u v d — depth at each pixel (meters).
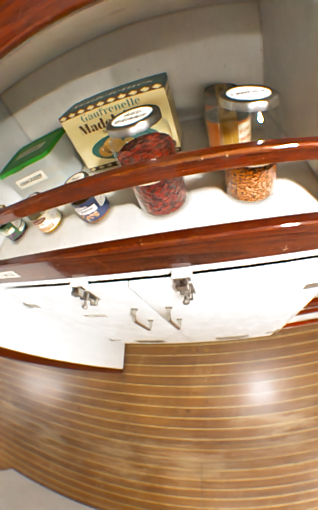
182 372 1.158
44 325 0.716
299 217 0.298
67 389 1.229
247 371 1.069
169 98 0.463
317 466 0.640
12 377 1.351
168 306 0.564
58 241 0.480
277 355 1.069
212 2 0.310
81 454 0.947
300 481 0.620
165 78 0.441
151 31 0.415
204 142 0.556
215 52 0.465
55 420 1.105
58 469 0.886
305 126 0.380
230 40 0.429
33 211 0.323
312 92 0.304
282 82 0.413
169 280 0.439
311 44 0.237
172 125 0.492
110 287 0.465
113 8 0.158
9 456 0.944
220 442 0.876
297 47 0.283
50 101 0.569
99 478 0.840
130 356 1.285
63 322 0.826
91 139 0.525
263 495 0.630
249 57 0.466
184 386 1.108
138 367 1.233
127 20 0.308
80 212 0.437
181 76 0.534
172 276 0.413
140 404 1.096
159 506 0.697
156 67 0.509
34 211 0.323
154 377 1.177
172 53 0.473
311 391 0.896
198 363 1.167
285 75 0.383
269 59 0.430
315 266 0.375
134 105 0.446
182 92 0.580
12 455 0.950
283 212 0.364
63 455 0.948
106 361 1.086
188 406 1.036
